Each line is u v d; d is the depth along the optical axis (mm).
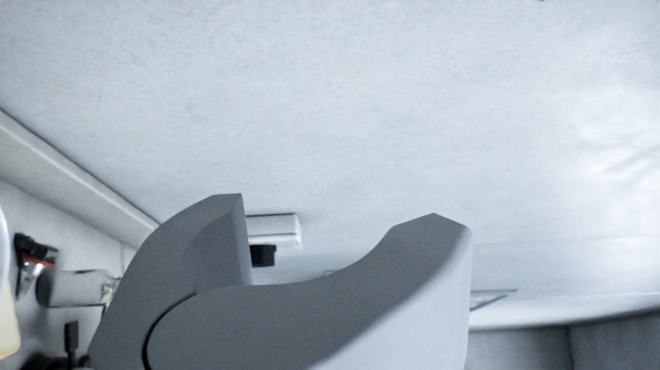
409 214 914
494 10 383
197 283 214
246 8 368
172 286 186
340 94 493
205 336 165
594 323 4673
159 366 156
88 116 511
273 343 161
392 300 174
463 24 397
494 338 5265
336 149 620
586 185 801
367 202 833
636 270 1709
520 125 579
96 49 406
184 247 204
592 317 4092
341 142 601
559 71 471
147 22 378
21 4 353
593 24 405
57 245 725
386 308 171
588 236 1162
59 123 523
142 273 192
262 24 386
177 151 603
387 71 457
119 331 169
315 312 171
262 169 671
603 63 461
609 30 414
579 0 377
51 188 646
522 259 1408
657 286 2194
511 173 731
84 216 768
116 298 182
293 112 523
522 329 5277
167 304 178
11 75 436
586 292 2292
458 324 215
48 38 390
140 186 712
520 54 441
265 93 484
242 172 679
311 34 401
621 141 637
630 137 626
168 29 387
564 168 722
